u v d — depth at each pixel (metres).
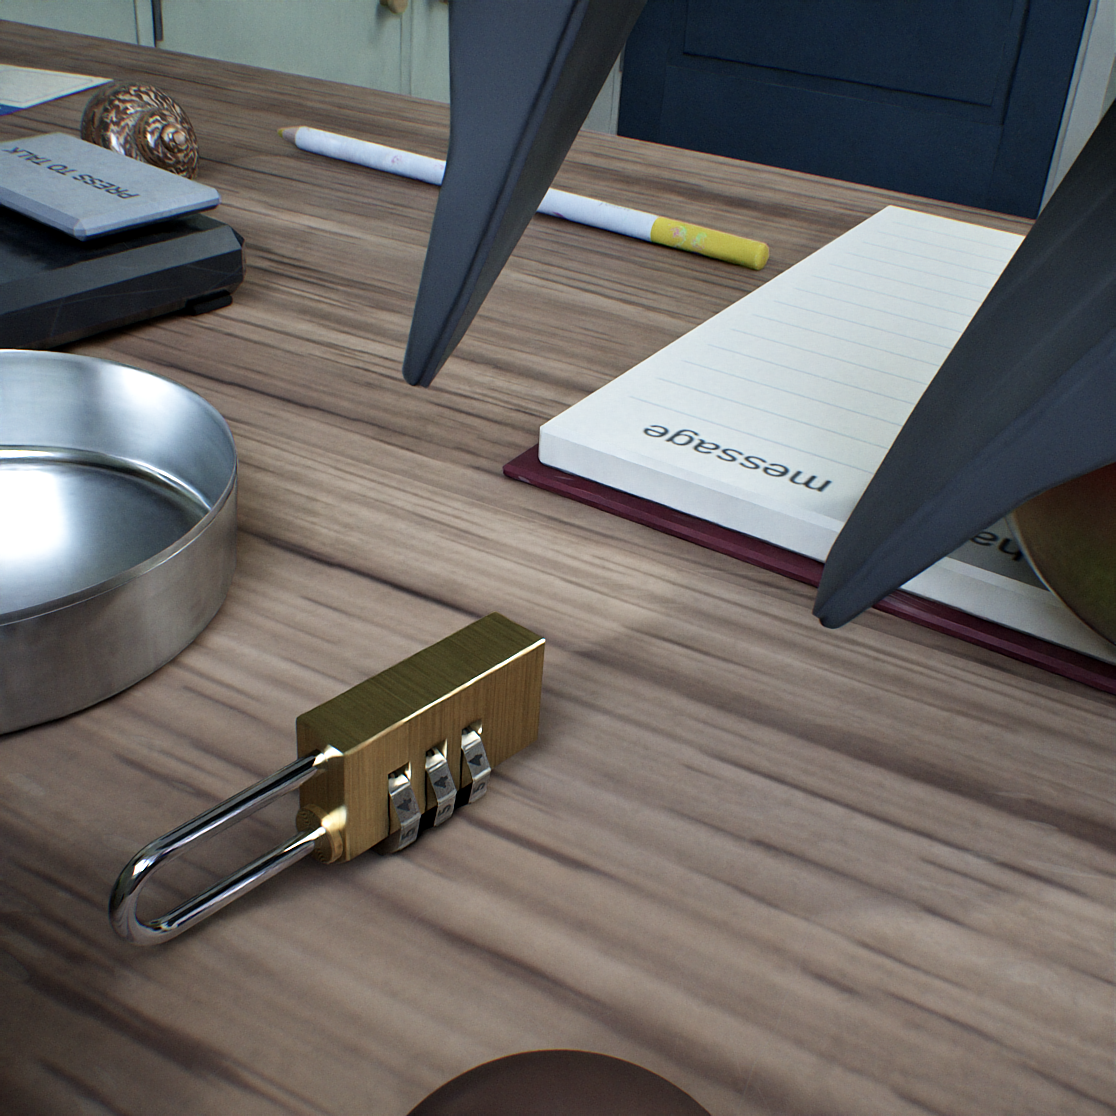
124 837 0.193
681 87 3.161
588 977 0.177
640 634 0.245
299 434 0.303
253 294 0.374
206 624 0.233
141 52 0.623
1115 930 0.189
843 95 3.003
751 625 0.249
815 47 2.980
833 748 0.220
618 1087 0.123
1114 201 0.129
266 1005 0.170
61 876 0.186
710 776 0.213
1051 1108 0.163
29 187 0.344
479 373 0.338
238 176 0.466
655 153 0.524
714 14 3.054
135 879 0.160
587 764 0.213
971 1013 0.175
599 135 0.542
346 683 0.227
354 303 0.372
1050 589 0.219
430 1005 0.171
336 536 0.267
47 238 0.339
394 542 0.267
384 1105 0.158
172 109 0.439
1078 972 0.182
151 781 0.204
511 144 0.118
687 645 0.243
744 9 3.017
